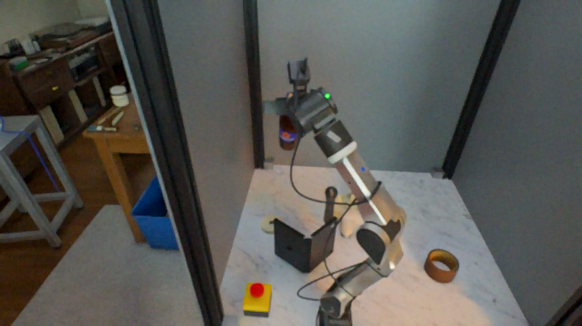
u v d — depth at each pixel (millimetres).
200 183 713
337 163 560
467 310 882
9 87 2213
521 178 911
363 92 1203
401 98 1205
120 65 3778
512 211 943
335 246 1060
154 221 1758
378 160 1376
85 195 2328
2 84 2161
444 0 1006
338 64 1150
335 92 1212
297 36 1105
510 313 876
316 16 1063
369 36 1086
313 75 1181
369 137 1314
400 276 968
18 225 2084
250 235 1096
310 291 925
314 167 1422
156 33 412
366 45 1104
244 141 1157
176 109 476
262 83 1215
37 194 2125
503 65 1027
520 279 893
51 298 1663
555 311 764
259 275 967
